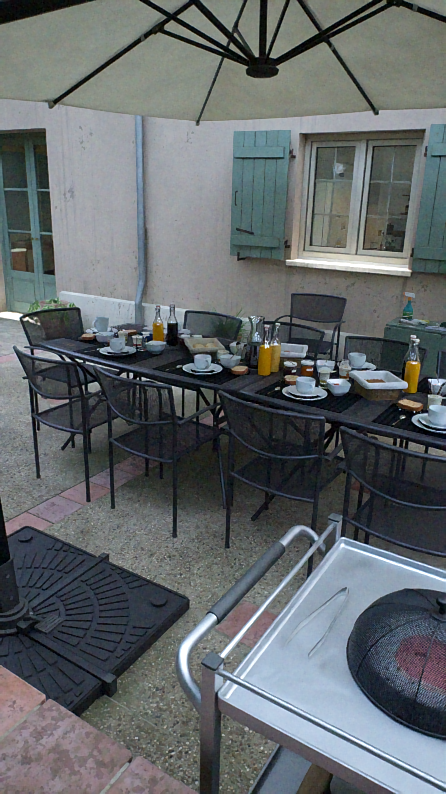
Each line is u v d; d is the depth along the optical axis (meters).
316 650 0.954
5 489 3.288
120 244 6.424
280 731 0.791
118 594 2.357
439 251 4.564
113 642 2.108
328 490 3.391
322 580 1.137
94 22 2.822
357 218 5.090
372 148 4.893
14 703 0.995
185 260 6.015
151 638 2.153
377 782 0.724
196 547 2.796
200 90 4.168
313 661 0.935
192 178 5.712
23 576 2.456
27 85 3.258
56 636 2.119
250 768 1.715
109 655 2.048
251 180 5.268
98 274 6.719
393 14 2.924
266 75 2.773
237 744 1.789
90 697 1.895
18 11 1.700
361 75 3.580
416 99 3.712
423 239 4.630
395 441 3.079
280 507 3.186
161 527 2.957
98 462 3.658
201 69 3.780
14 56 2.892
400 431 2.339
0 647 2.068
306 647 0.964
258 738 1.811
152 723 1.853
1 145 7.470
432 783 0.687
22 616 2.145
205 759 0.895
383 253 5.069
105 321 3.776
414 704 0.814
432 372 4.456
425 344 4.423
